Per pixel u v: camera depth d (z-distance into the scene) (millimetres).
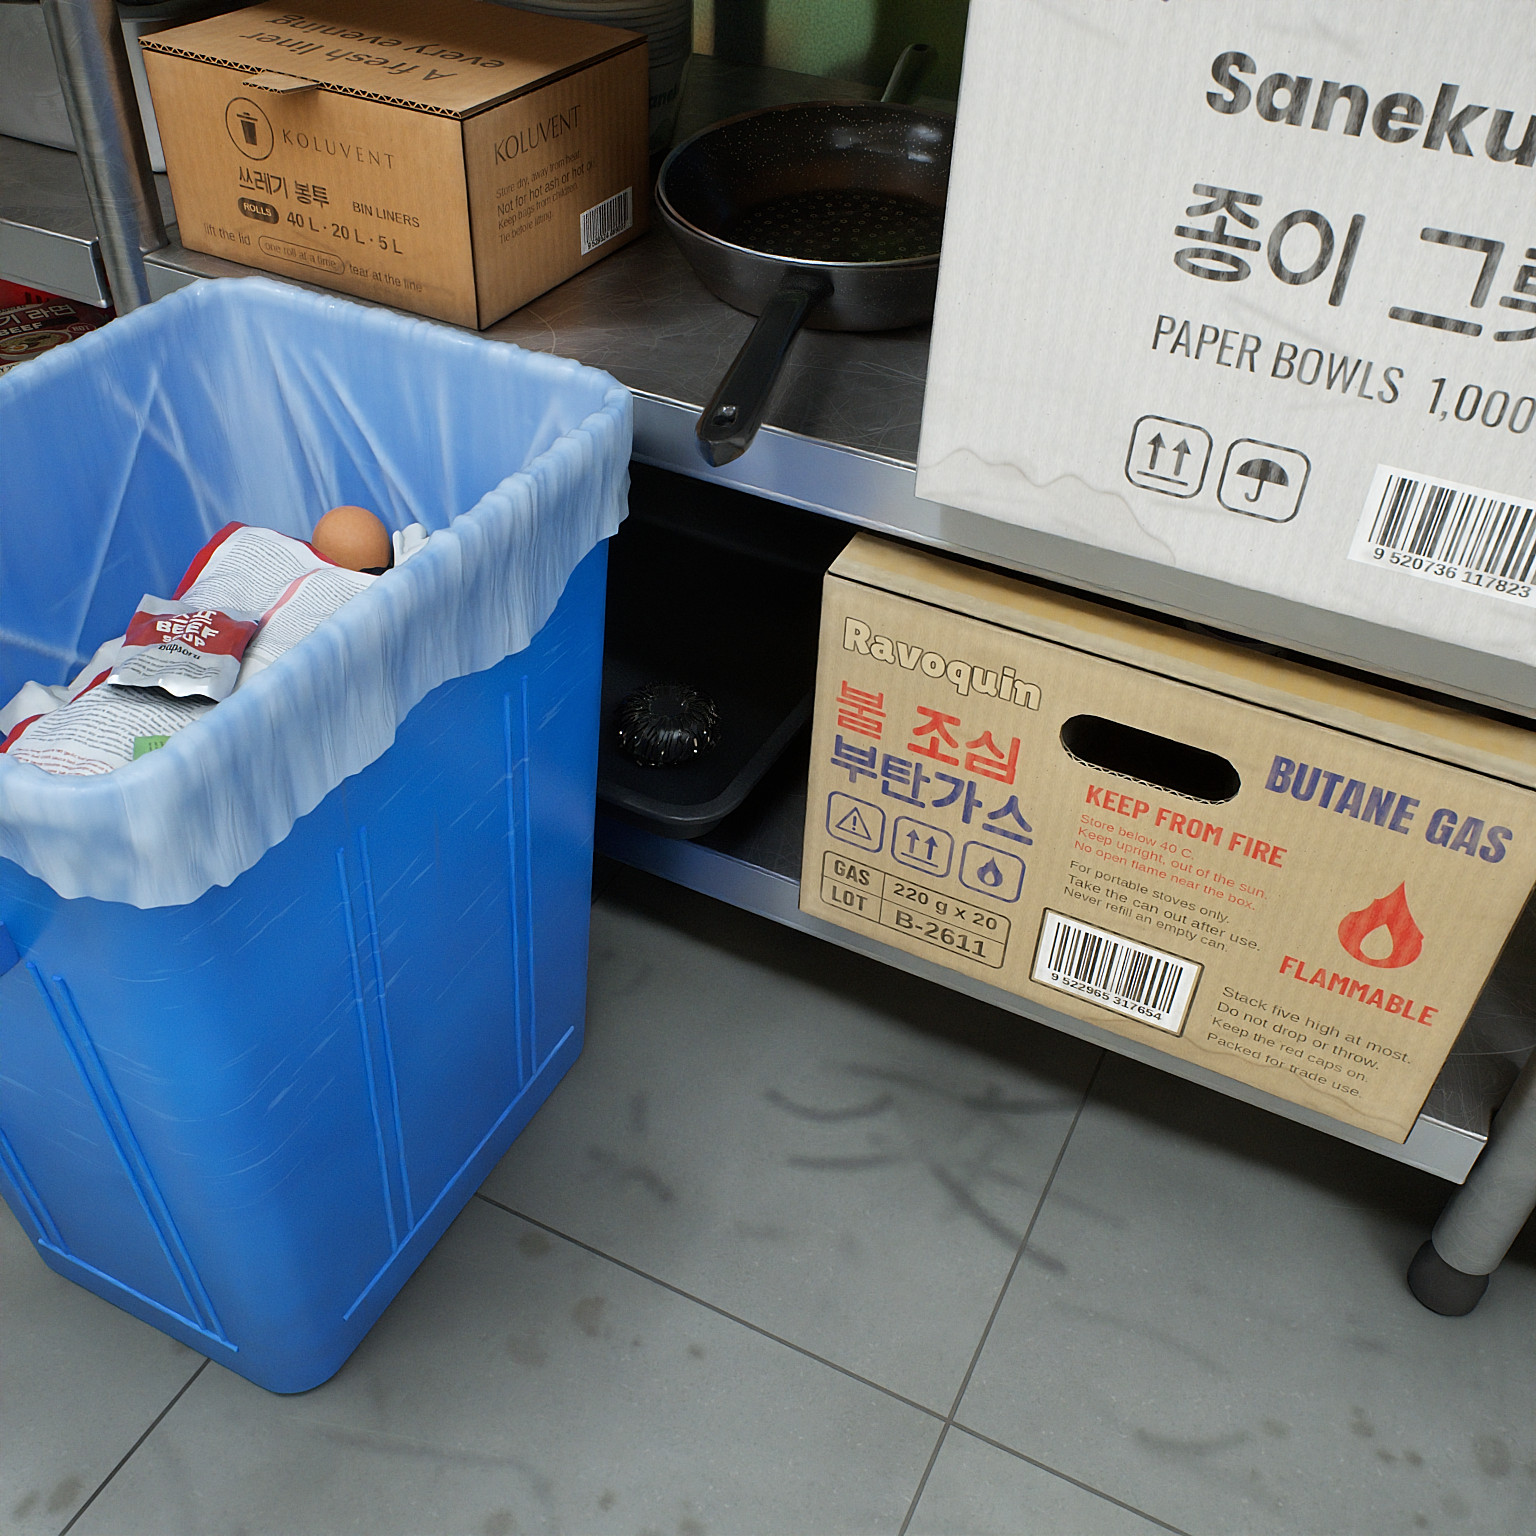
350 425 884
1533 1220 1005
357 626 617
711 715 1067
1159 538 701
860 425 806
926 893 909
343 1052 753
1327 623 722
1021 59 608
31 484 789
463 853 794
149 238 942
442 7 948
